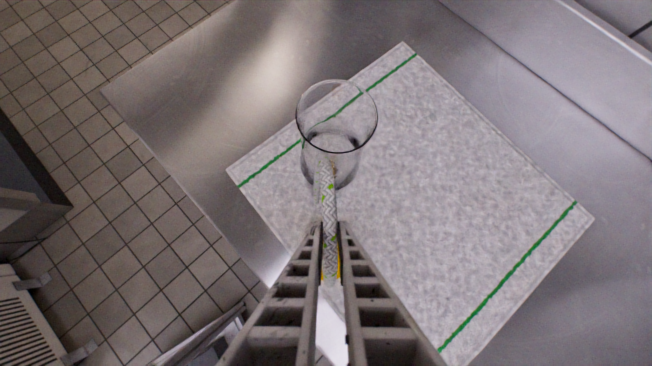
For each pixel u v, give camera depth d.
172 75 0.408
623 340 0.326
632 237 0.362
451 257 0.342
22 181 1.067
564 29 0.362
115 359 1.048
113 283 1.124
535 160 0.389
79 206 1.208
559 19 0.359
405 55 0.429
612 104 0.381
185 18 1.522
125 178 1.251
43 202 1.073
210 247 1.178
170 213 1.213
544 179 0.376
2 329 0.884
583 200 0.375
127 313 1.094
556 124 0.407
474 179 0.373
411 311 0.323
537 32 0.388
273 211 0.351
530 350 0.319
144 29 1.491
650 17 0.312
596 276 0.346
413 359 0.059
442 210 0.359
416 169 0.374
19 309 0.972
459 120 0.398
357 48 0.434
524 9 0.380
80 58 1.425
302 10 0.452
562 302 0.336
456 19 0.458
